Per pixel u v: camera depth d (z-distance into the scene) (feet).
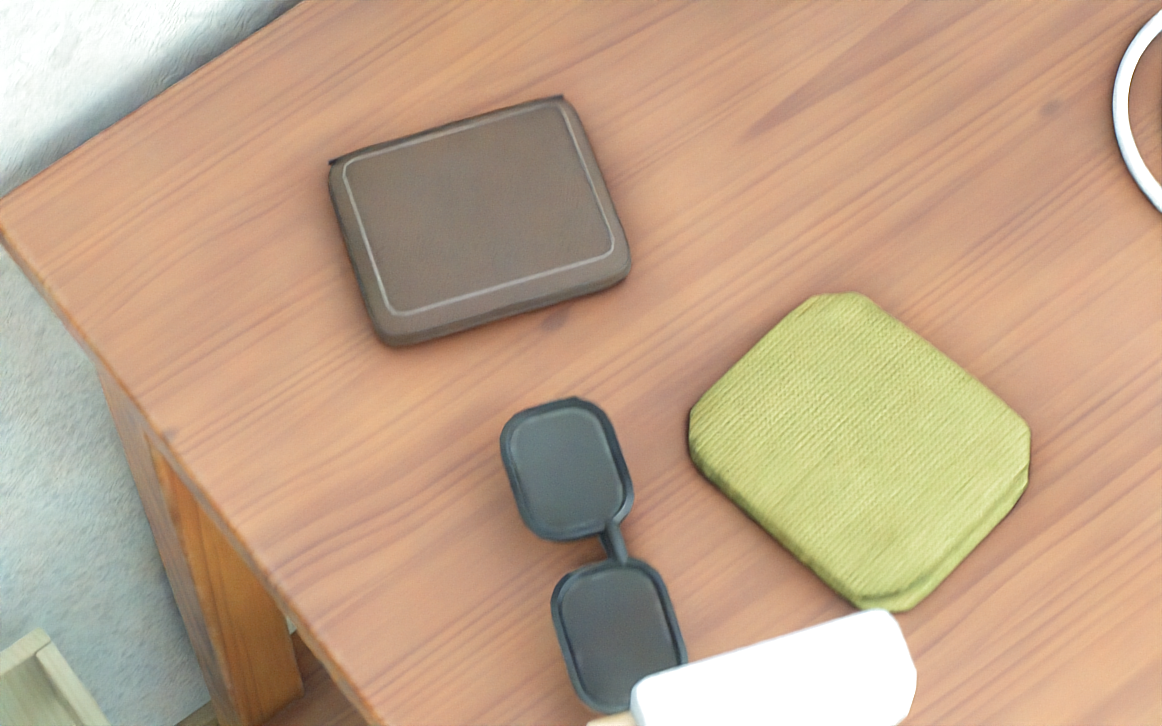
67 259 3.943
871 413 3.649
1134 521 3.588
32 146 4.069
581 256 3.774
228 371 3.839
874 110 3.890
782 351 3.711
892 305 3.760
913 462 3.612
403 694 3.615
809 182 3.854
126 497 5.116
